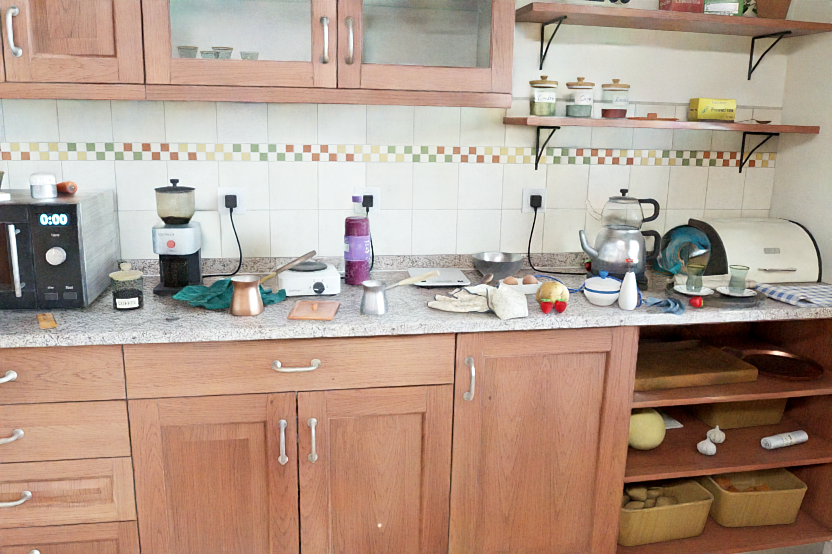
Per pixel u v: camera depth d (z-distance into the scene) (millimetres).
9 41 1593
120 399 1625
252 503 1742
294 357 1677
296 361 1680
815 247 2225
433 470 1815
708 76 2331
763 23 2076
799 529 2196
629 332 1833
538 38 2195
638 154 2336
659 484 2401
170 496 1705
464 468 1831
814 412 2255
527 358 1802
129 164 2043
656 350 2316
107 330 1567
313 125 2118
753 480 2461
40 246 1642
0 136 1960
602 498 1935
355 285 2046
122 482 1666
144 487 1679
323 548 1806
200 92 1738
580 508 1930
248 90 1758
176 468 1688
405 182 2210
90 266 1741
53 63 1658
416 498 1832
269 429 1705
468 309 1767
